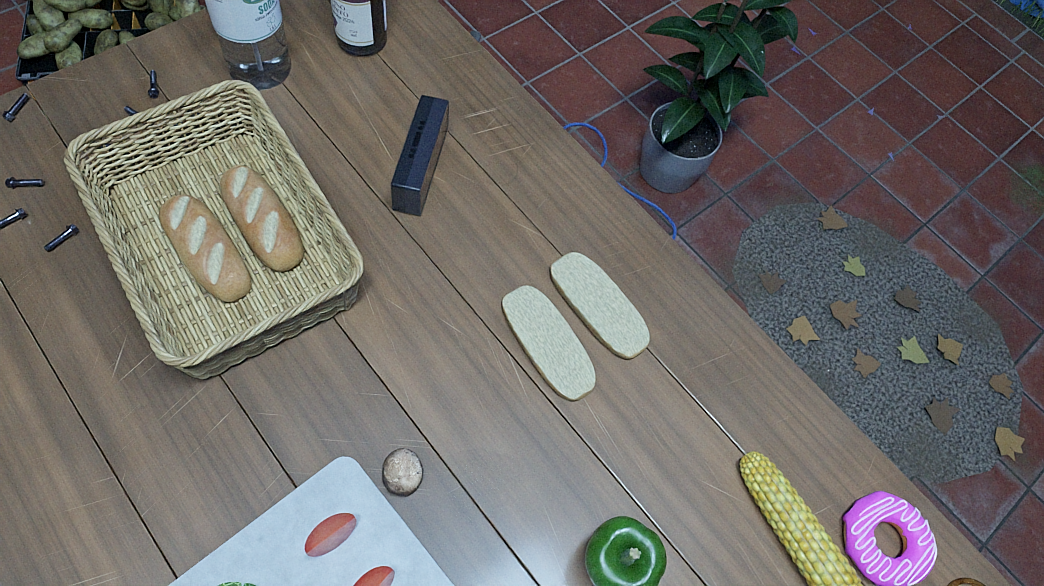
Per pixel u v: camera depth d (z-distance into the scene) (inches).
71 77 39.94
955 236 79.97
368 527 30.75
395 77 42.59
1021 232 81.38
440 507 31.89
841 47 91.60
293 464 31.98
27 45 71.48
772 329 71.87
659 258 39.06
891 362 71.75
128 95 39.83
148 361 33.29
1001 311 76.15
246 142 38.99
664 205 77.19
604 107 82.39
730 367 36.62
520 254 38.16
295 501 30.88
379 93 41.91
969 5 98.57
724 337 37.35
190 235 34.10
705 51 59.24
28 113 38.56
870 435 67.94
